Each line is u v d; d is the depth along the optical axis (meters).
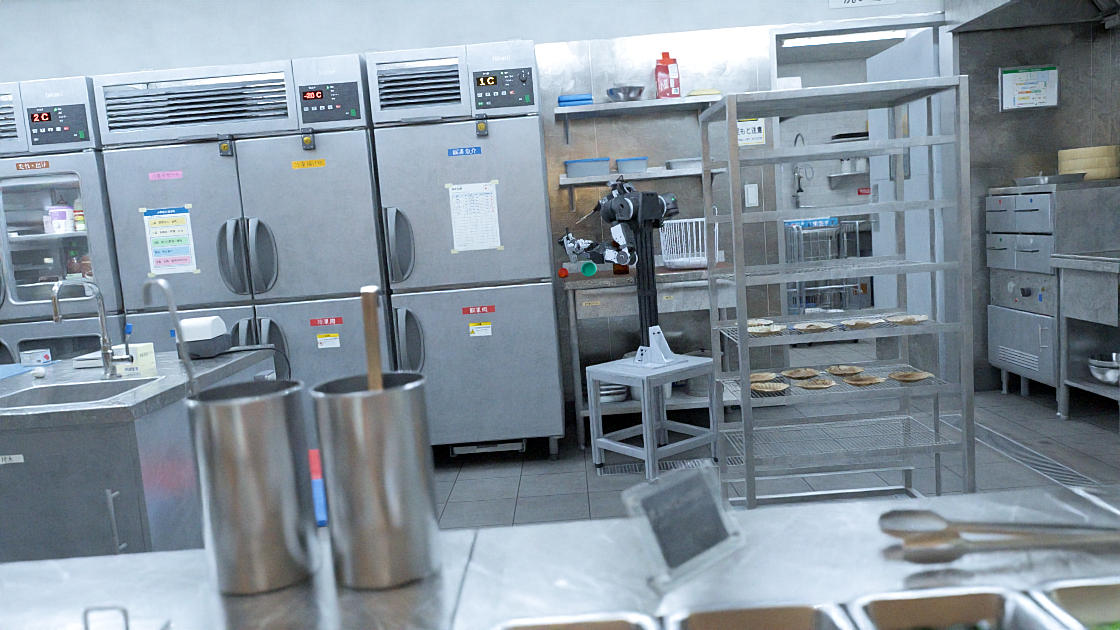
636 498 0.825
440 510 3.411
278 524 0.880
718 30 4.465
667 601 0.789
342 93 3.691
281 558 0.883
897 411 2.782
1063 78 4.483
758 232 4.594
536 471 3.841
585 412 4.113
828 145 2.273
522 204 3.742
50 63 4.511
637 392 4.218
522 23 4.468
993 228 4.461
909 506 0.980
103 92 3.701
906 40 4.990
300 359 3.835
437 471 3.964
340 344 3.825
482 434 3.872
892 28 4.549
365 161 3.724
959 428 3.999
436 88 3.837
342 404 0.842
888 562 0.836
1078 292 3.798
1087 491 0.984
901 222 2.708
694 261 4.090
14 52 4.505
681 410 4.717
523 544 0.957
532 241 3.762
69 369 2.618
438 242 3.766
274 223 3.760
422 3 4.459
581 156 4.551
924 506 0.977
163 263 3.785
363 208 3.750
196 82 4.517
